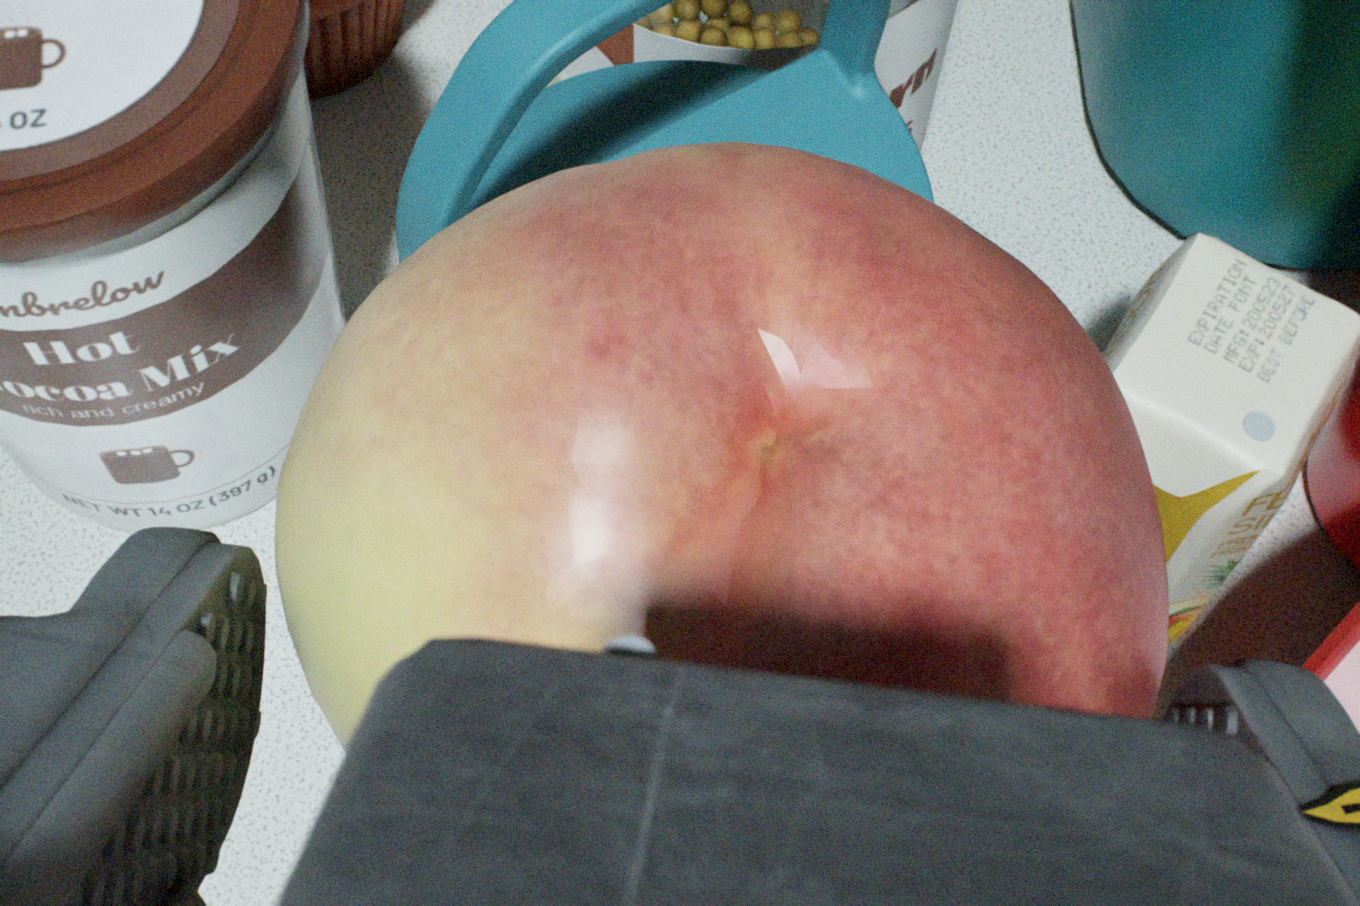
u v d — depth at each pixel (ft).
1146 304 1.023
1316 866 0.169
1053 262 1.427
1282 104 1.260
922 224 0.484
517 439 0.444
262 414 1.188
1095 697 0.456
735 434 0.452
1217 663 1.257
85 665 0.398
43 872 0.328
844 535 0.433
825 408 0.451
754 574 0.434
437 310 0.474
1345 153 1.277
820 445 0.447
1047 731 0.189
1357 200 1.313
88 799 0.353
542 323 0.453
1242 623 1.273
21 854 0.329
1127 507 0.474
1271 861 0.167
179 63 0.960
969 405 0.450
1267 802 0.180
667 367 0.446
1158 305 1.010
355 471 0.470
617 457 0.440
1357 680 0.924
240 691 0.496
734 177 0.483
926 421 0.446
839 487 0.439
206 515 1.259
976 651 0.432
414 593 0.454
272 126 1.007
